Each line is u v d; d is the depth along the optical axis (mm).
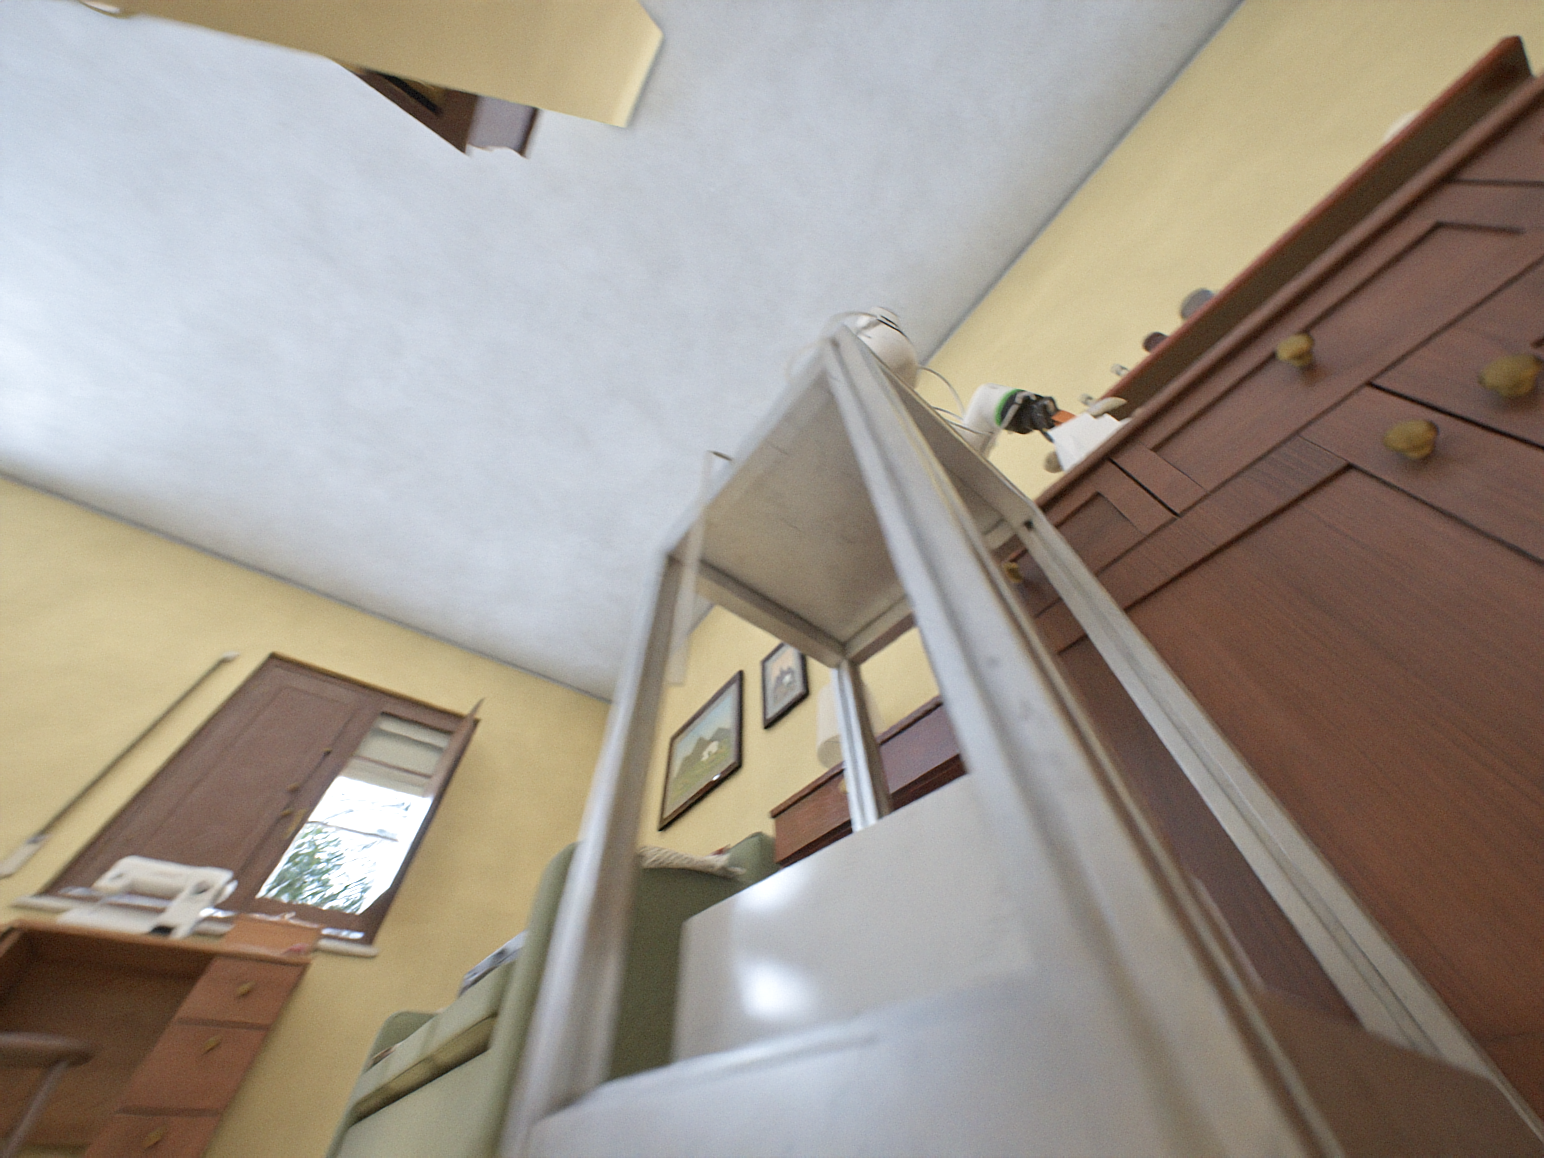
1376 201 990
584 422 2689
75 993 1909
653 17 1781
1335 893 357
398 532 3099
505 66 945
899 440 368
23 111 1903
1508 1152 209
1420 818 414
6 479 2810
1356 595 505
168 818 2384
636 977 944
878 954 275
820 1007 286
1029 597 814
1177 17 1804
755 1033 312
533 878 3047
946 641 241
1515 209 531
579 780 3593
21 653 2420
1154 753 586
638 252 2217
